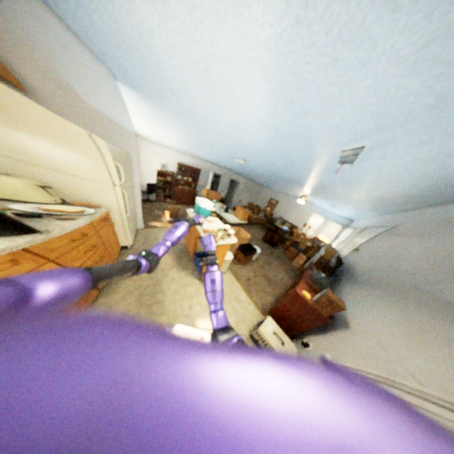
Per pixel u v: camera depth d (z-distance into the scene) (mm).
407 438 55
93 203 1019
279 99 629
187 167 3892
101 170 926
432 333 584
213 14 515
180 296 1259
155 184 3467
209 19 527
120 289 1018
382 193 1294
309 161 1220
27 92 1016
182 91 838
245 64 561
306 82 543
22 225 547
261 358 52
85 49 1025
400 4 427
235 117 913
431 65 502
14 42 964
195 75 698
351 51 475
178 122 1323
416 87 540
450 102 584
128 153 1344
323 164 1130
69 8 872
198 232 1419
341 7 431
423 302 670
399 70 505
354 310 827
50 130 775
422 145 739
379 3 426
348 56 482
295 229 5303
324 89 550
